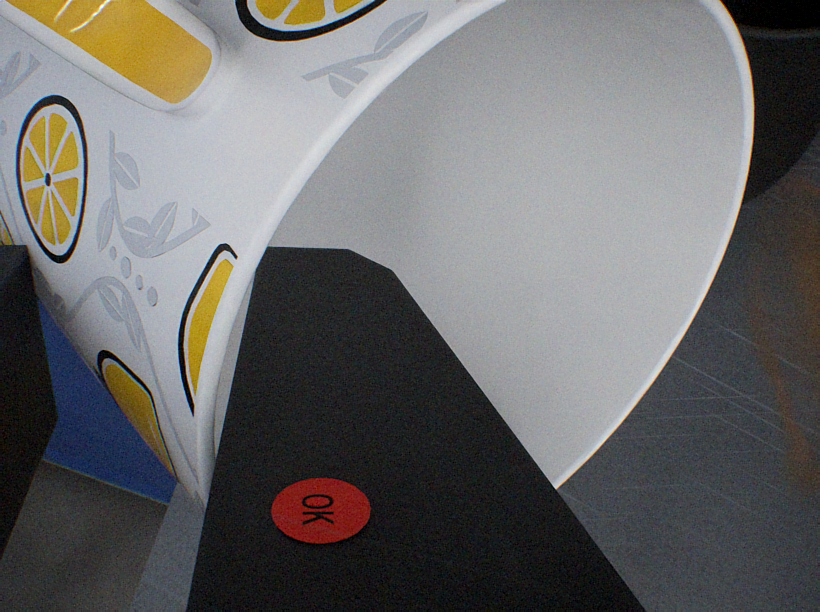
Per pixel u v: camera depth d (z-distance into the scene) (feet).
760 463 0.991
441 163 0.593
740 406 1.008
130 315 0.345
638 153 0.500
